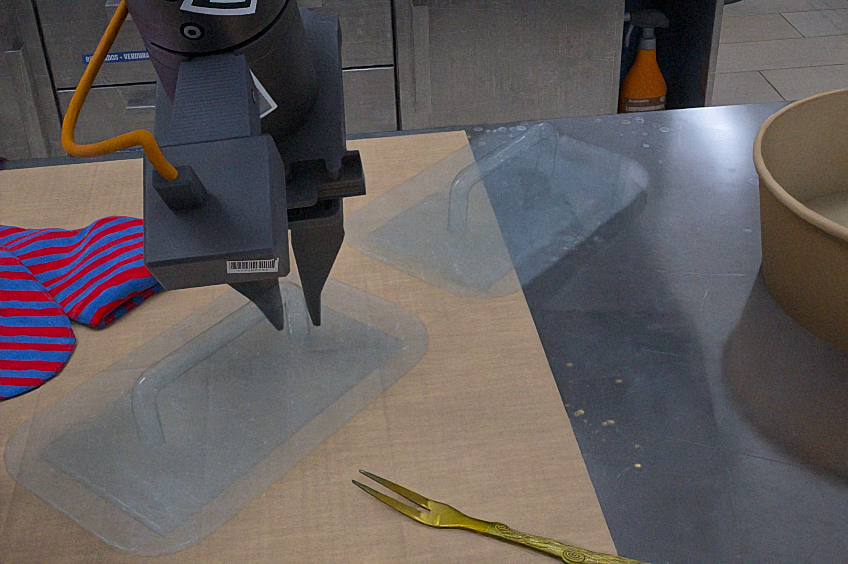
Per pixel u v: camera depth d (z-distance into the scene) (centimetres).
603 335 50.4
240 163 34.5
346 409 46.0
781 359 48.5
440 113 200.5
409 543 39.7
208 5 35.0
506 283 53.4
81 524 41.0
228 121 35.6
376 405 46.1
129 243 55.3
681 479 42.5
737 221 58.4
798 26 316.3
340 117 42.0
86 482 42.9
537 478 42.2
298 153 41.3
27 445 44.8
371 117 199.3
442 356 48.8
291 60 39.3
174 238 33.7
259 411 46.1
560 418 45.1
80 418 46.1
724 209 59.5
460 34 192.4
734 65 294.5
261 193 34.0
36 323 51.5
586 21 193.5
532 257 56.1
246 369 48.5
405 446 44.0
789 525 40.3
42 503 42.0
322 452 43.8
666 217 59.0
